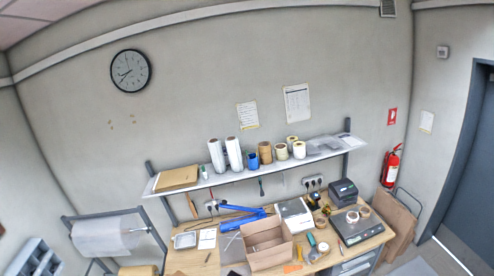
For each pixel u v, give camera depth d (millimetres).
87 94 1181
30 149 1122
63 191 1406
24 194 977
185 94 1319
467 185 1313
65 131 1234
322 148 1446
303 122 1550
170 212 1599
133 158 1419
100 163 1382
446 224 1561
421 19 1284
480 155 1163
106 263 1668
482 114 1105
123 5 1027
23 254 763
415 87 1574
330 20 1285
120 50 1130
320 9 1245
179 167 1512
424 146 1587
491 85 973
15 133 990
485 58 836
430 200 1553
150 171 1425
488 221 1052
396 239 1558
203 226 1652
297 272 1133
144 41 1142
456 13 948
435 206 1489
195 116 1388
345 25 1313
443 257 1470
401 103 1664
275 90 1417
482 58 859
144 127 1349
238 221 1564
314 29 1295
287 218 1488
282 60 1344
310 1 1180
